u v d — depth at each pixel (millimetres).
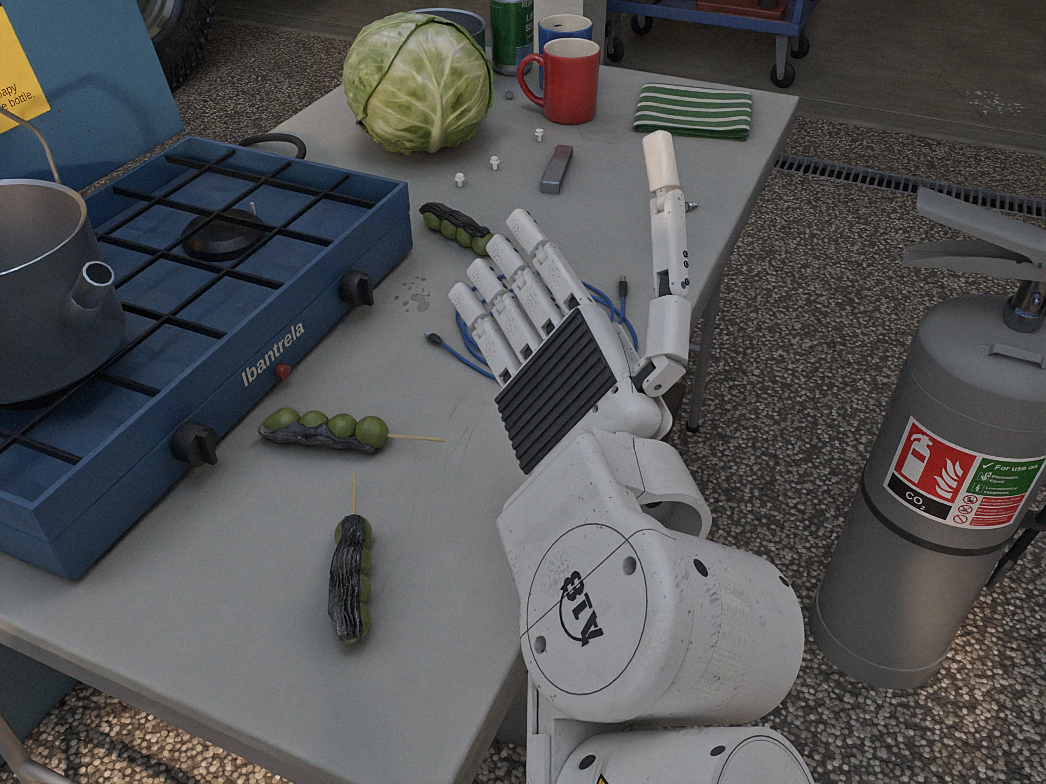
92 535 631
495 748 1267
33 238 721
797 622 364
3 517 602
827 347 1981
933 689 1338
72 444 669
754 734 322
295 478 714
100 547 641
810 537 1564
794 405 1831
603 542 336
